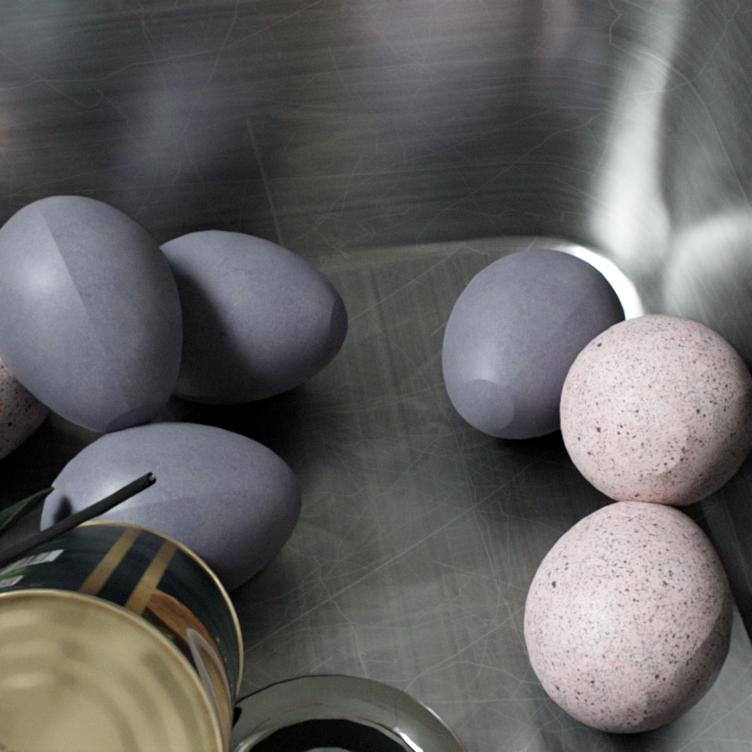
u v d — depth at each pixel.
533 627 0.460
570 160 0.581
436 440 0.551
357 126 0.561
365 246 0.602
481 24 0.539
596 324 0.519
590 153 0.576
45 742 0.347
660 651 0.440
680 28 0.520
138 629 0.348
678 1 0.516
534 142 0.578
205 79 0.537
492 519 0.530
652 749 0.478
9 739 0.347
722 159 0.508
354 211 0.589
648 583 0.445
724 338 0.518
